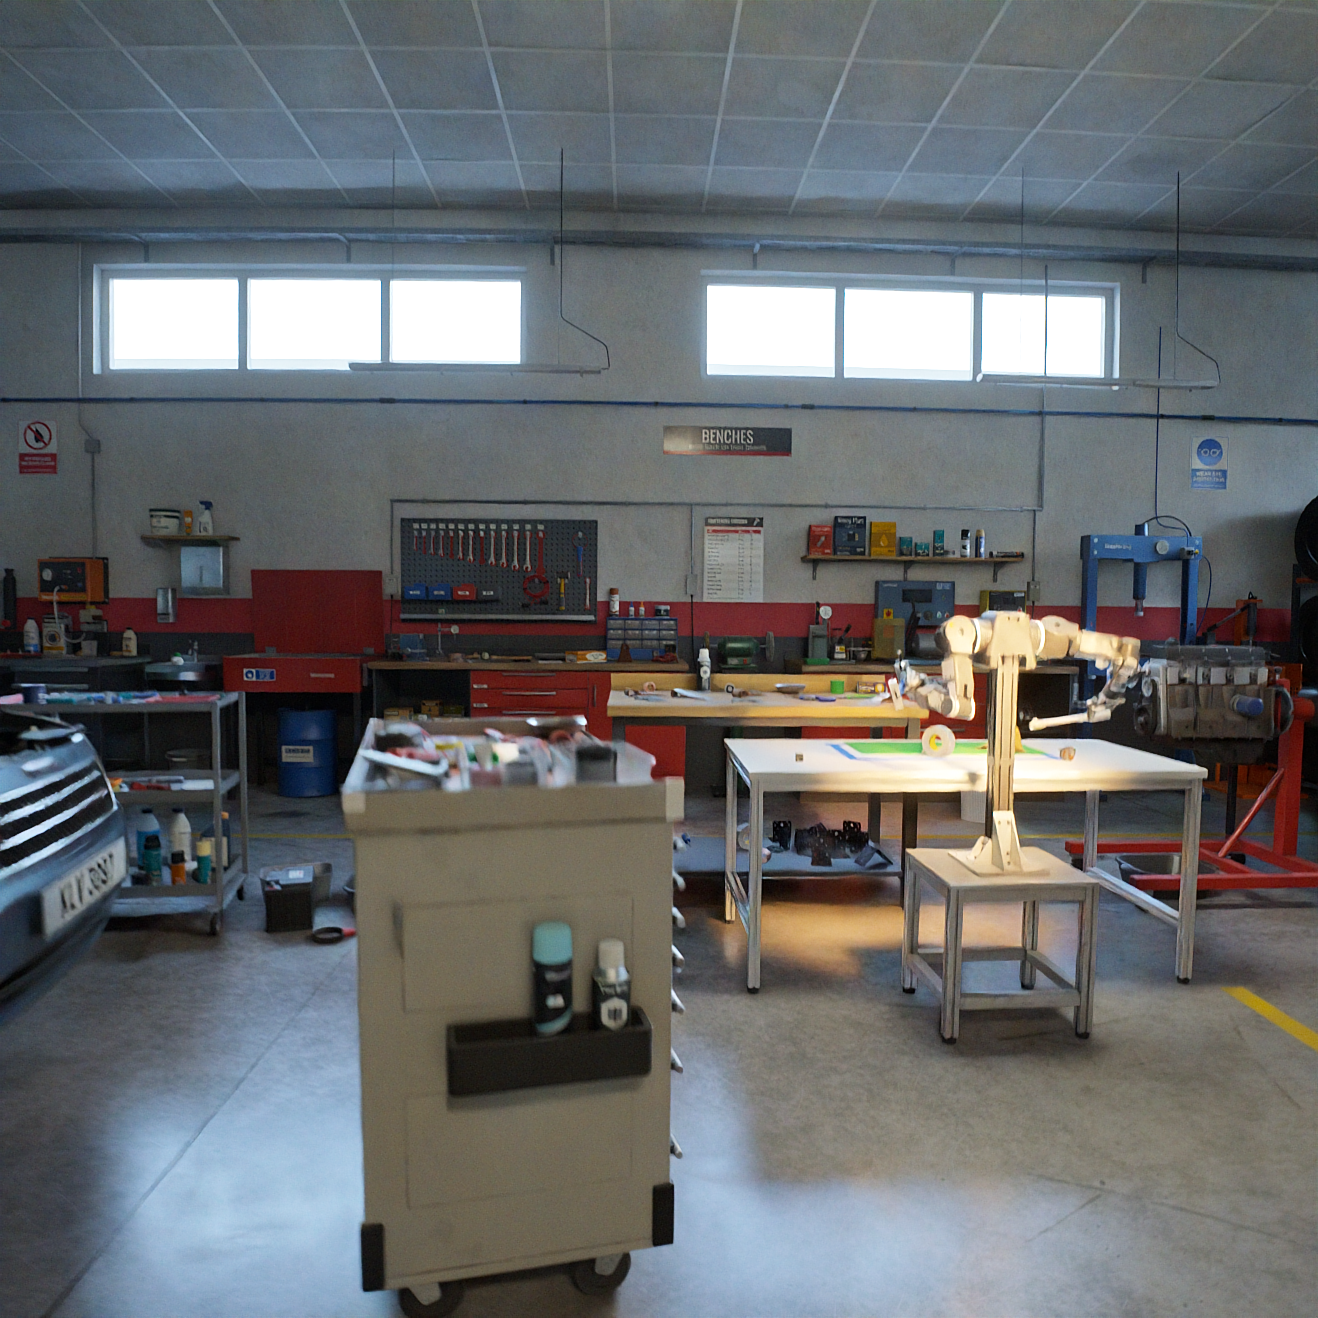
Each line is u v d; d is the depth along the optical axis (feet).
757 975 10.004
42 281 20.799
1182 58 14.729
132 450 21.097
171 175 19.229
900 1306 5.418
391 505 21.300
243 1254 5.783
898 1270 5.729
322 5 13.702
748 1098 7.833
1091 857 12.443
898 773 9.914
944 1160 6.923
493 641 21.643
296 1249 5.849
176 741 21.518
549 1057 4.752
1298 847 16.308
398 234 20.463
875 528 21.280
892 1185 6.616
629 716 12.529
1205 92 15.697
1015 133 17.348
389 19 14.069
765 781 9.884
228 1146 6.980
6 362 20.875
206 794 11.437
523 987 4.997
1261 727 13.242
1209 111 16.308
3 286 20.772
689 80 15.779
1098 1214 6.257
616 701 12.884
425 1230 4.941
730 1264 5.787
